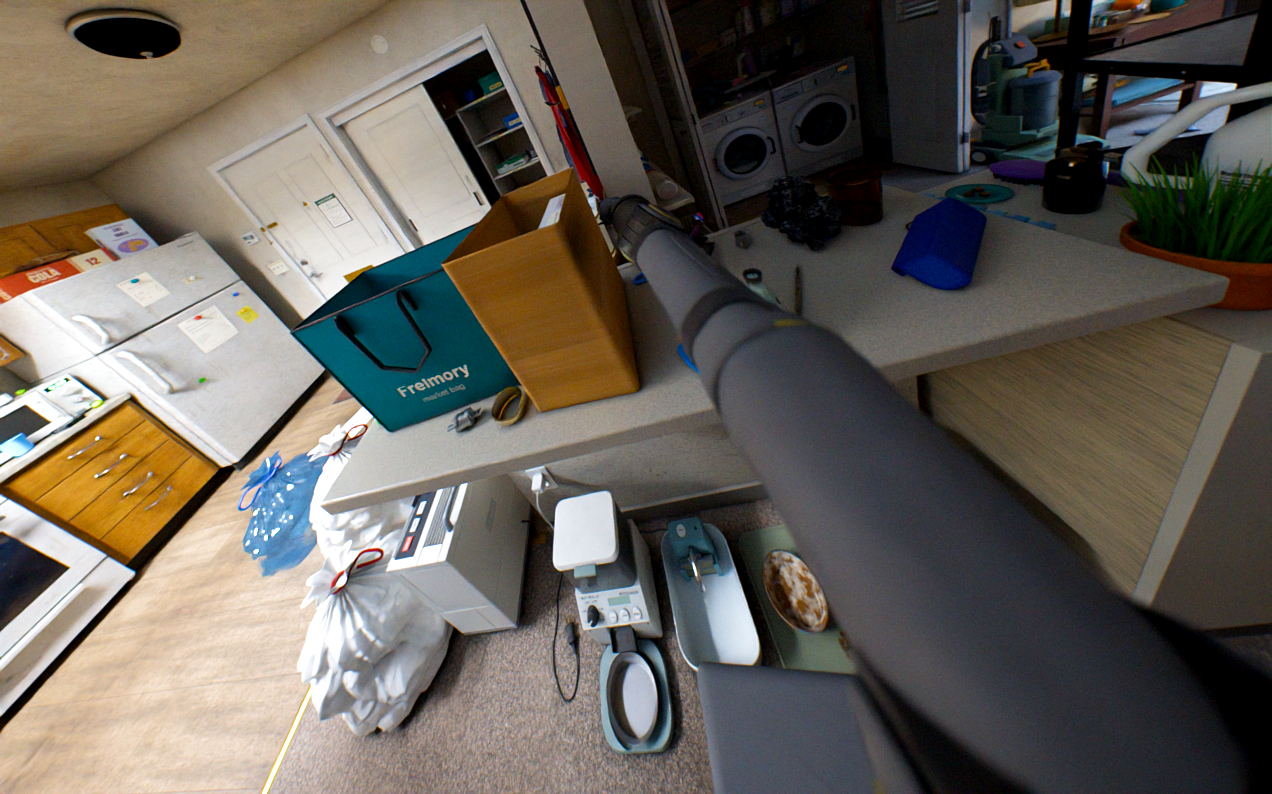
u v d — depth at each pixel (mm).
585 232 514
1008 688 59
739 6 2405
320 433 2085
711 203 1919
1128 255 365
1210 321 354
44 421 1618
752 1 2660
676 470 907
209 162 2255
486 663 858
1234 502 405
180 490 1841
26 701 1284
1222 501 405
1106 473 492
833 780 247
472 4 1837
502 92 2392
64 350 1697
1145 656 57
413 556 782
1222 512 413
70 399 1703
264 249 2510
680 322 179
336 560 896
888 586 73
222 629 1221
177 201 2379
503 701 788
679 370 470
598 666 777
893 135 2074
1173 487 423
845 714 268
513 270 400
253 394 2211
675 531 833
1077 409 496
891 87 1961
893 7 1771
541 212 701
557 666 803
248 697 1002
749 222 743
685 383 447
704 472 906
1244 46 918
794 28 2721
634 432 425
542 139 2112
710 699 299
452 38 1906
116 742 1038
